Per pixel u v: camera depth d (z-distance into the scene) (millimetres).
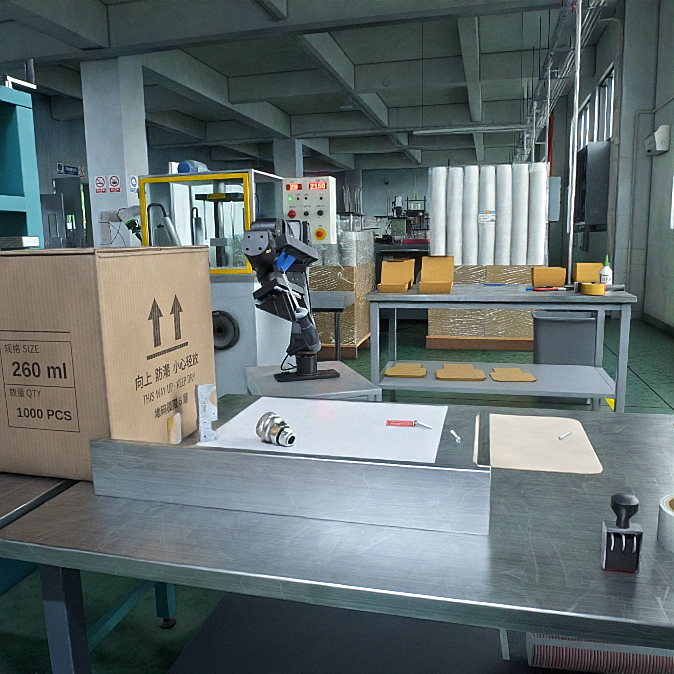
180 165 3669
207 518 841
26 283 941
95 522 833
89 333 927
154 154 18015
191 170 3677
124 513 860
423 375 3286
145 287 1035
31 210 1606
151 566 733
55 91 11300
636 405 3640
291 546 760
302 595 685
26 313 951
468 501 774
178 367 1155
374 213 24946
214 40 7976
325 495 824
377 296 3061
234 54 10956
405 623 1244
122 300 970
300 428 1228
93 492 935
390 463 795
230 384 3402
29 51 8904
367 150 20225
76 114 13501
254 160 25548
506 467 999
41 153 13407
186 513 858
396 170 24403
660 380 4246
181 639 1572
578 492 899
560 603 627
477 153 21200
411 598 651
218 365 3400
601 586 655
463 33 8590
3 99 1497
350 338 5255
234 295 3303
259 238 1247
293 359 3959
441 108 15458
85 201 15205
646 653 1026
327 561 722
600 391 2922
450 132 9330
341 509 821
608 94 10026
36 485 972
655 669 1028
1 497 927
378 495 804
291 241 1252
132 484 902
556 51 7946
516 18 9354
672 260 6104
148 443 892
